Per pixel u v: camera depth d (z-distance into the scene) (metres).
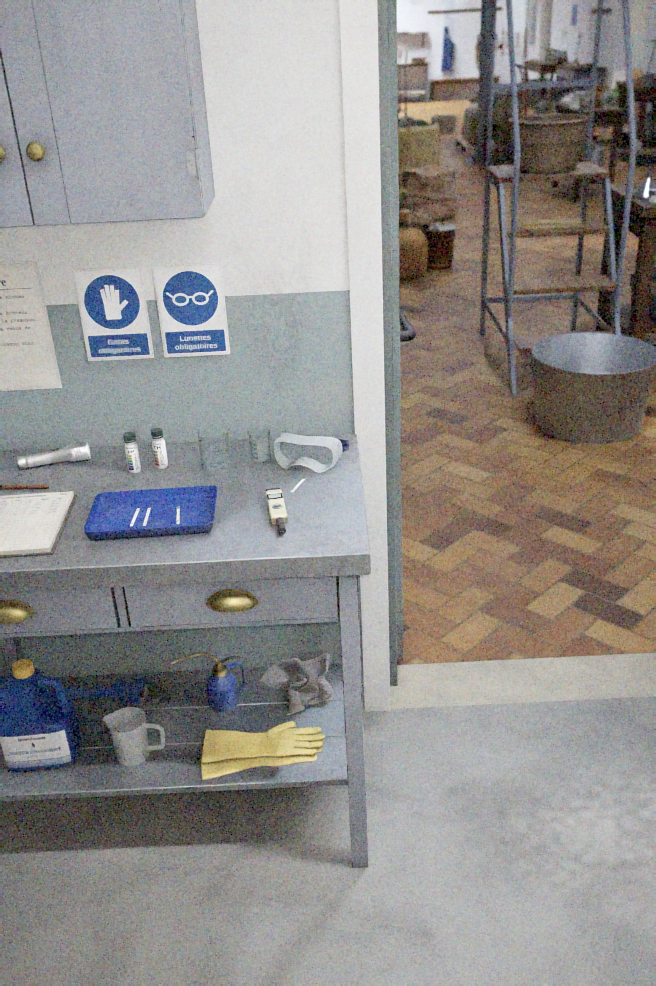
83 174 1.713
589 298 6.240
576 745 2.493
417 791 2.372
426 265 6.912
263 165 1.939
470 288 6.594
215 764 2.139
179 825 2.307
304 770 2.116
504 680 2.747
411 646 2.914
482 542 3.460
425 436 4.343
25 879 2.181
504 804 2.320
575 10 16.142
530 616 3.028
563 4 16.903
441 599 3.138
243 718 2.283
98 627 1.825
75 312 2.081
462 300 6.333
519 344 4.704
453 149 13.129
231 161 1.934
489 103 5.015
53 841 2.279
